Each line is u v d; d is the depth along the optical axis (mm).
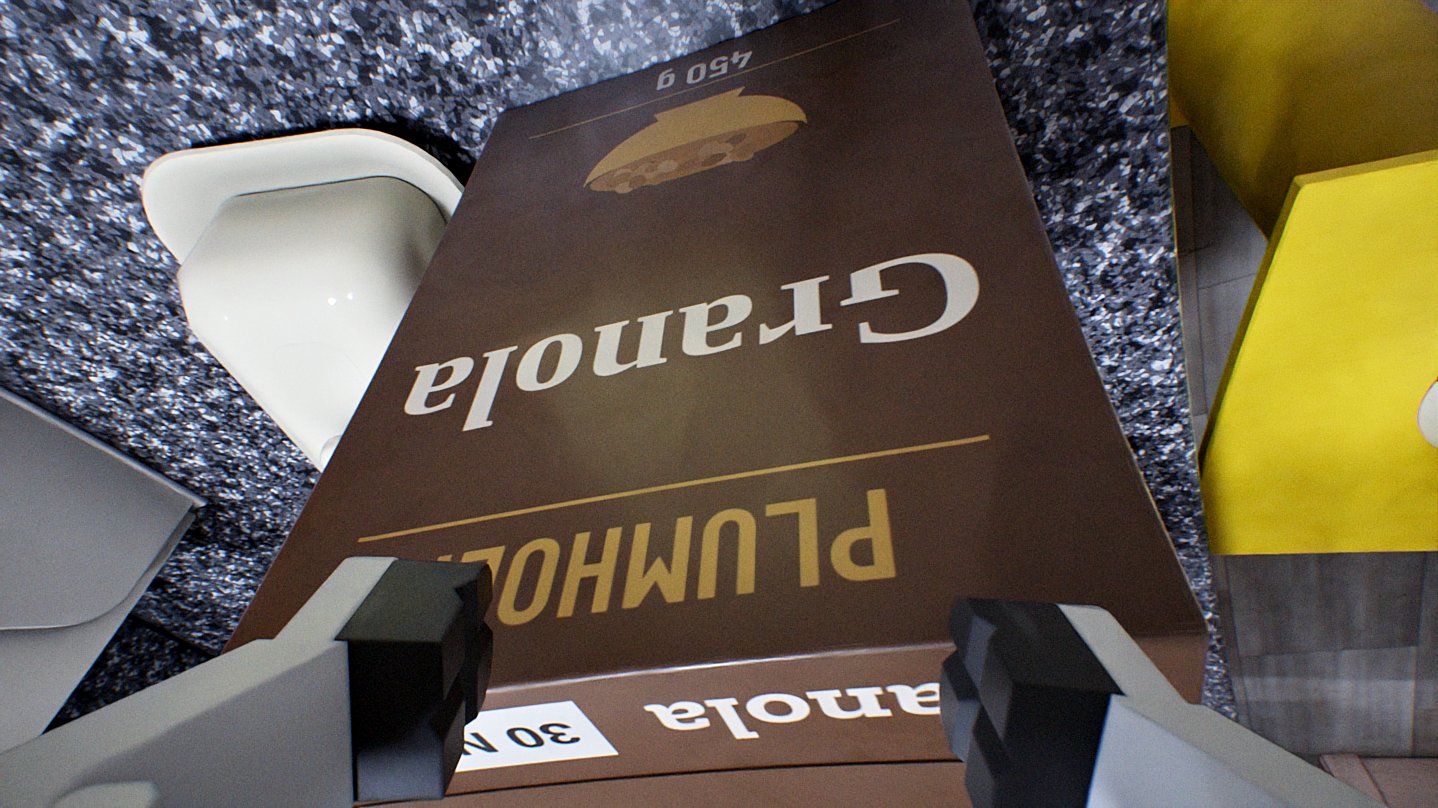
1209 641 502
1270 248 509
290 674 73
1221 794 71
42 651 403
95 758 63
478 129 300
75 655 411
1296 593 1980
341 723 79
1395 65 688
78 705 531
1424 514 651
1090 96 280
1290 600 2001
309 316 288
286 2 278
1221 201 1304
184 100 304
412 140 306
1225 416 594
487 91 290
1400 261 505
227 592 538
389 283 288
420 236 302
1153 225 311
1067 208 308
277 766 75
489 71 286
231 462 446
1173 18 908
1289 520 666
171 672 578
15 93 310
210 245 299
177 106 306
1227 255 1368
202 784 69
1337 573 1917
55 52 298
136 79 301
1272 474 632
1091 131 288
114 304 373
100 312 377
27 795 60
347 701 79
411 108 297
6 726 386
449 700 85
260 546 500
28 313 381
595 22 272
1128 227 312
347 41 284
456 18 275
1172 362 356
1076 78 276
